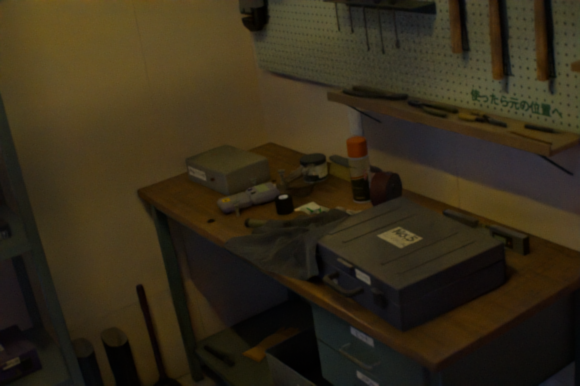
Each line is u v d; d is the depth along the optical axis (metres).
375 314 1.941
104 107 2.892
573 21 1.818
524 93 2.028
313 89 0.094
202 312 3.339
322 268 2.114
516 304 1.885
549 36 1.895
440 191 2.487
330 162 2.966
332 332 2.113
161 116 3.025
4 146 0.079
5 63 2.654
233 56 3.128
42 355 2.727
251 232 2.497
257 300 3.479
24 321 2.917
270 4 2.903
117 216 3.026
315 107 2.926
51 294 0.085
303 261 2.186
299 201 2.664
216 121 0.088
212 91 3.116
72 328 0.089
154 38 2.931
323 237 2.116
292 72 2.934
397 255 1.955
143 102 2.971
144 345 3.225
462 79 2.204
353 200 2.599
